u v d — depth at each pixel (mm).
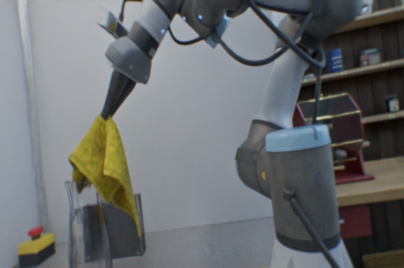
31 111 759
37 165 756
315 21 356
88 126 751
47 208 774
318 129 276
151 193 721
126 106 732
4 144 667
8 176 669
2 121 669
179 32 707
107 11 394
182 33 705
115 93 413
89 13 749
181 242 613
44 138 775
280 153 290
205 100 696
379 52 1705
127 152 732
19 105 730
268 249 504
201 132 698
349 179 1175
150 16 397
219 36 375
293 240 285
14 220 673
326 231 271
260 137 404
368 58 1673
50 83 771
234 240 571
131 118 730
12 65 721
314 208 271
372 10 1740
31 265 632
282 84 418
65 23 762
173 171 711
